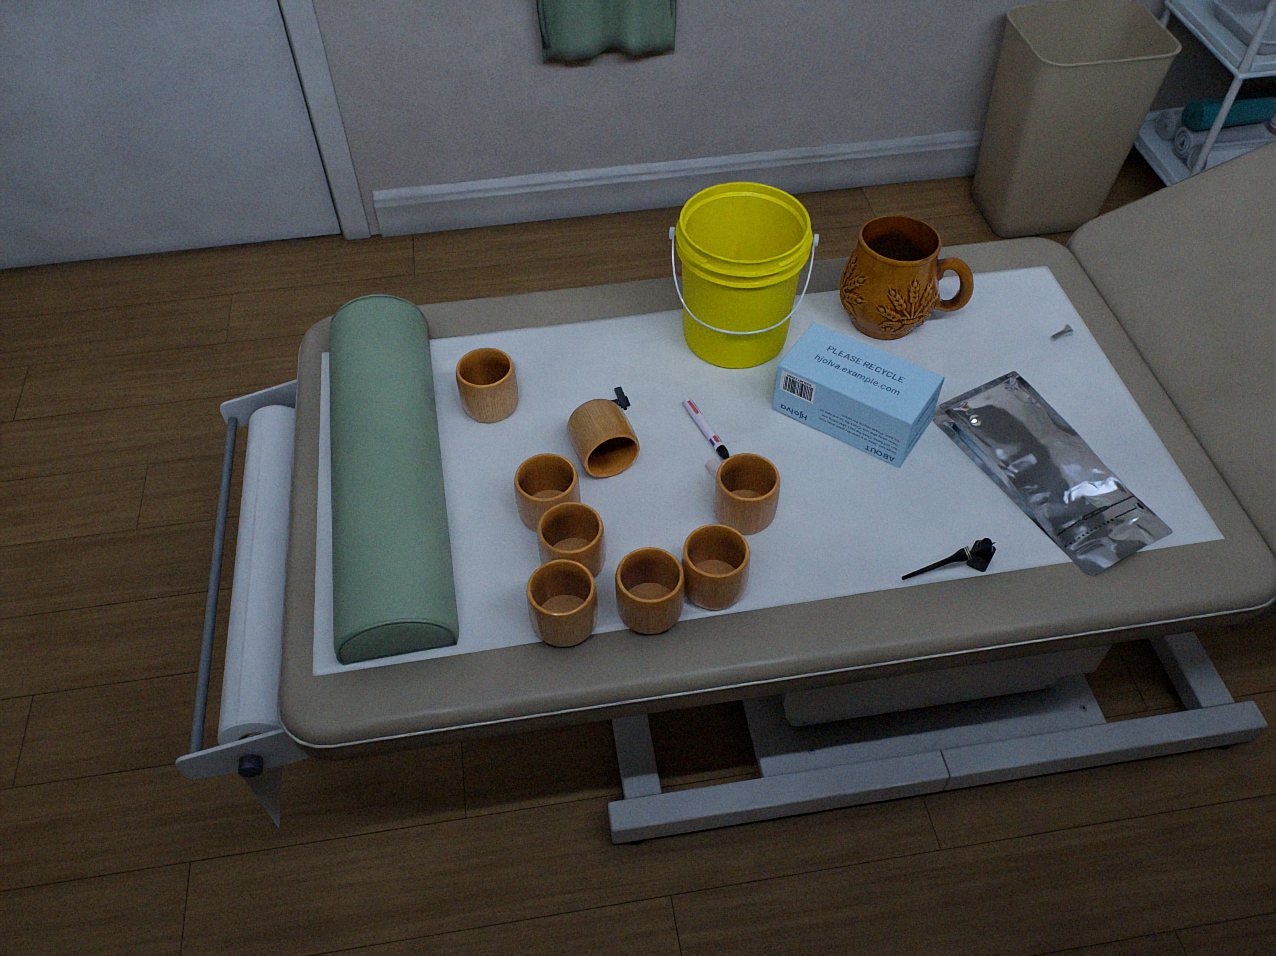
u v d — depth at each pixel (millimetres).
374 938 1655
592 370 1490
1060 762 1755
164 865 1732
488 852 1740
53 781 1826
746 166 2788
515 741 1865
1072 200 2676
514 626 1223
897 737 1782
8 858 1741
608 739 1865
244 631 1342
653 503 1337
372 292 2636
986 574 1264
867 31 2564
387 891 1701
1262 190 1565
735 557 1246
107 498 2224
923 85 2704
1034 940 1644
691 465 1376
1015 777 1775
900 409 1320
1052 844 1740
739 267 1337
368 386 1375
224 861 1734
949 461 1377
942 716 1806
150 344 2523
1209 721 1785
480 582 1263
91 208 2598
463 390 1384
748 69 2591
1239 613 1265
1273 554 1287
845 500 1337
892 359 1377
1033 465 1334
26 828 1773
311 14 2307
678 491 1349
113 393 2420
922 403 1326
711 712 1897
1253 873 1707
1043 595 1245
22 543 2151
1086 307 1566
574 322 1554
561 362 1500
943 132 2823
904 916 1669
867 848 1738
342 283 2659
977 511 1324
